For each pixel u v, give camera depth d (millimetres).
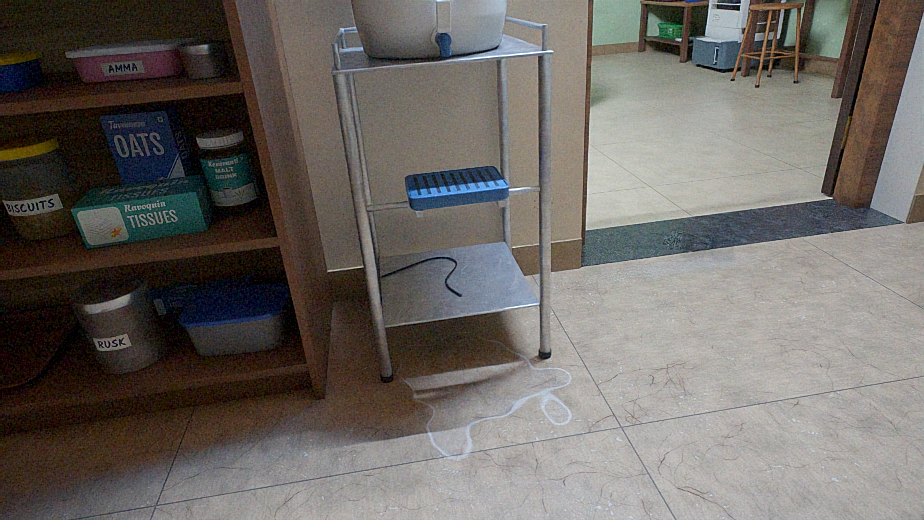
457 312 1164
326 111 1287
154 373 1108
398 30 923
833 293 1364
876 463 908
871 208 1786
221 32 1176
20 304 1363
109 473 1002
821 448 943
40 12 1113
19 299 1357
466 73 1298
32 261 958
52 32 1130
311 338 1082
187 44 897
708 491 882
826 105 3012
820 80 3599
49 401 1052
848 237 1622
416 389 1150
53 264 942
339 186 1368
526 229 1496
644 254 1610
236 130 1069
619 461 947
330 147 1324
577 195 1476
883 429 970
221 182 1057
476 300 1202
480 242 1492
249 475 976
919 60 1571
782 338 1219
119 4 1127
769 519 831
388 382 1174
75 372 1129
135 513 920
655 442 979
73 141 1224
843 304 1319
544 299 1148
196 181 1049
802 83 3555
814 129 2624
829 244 1592
